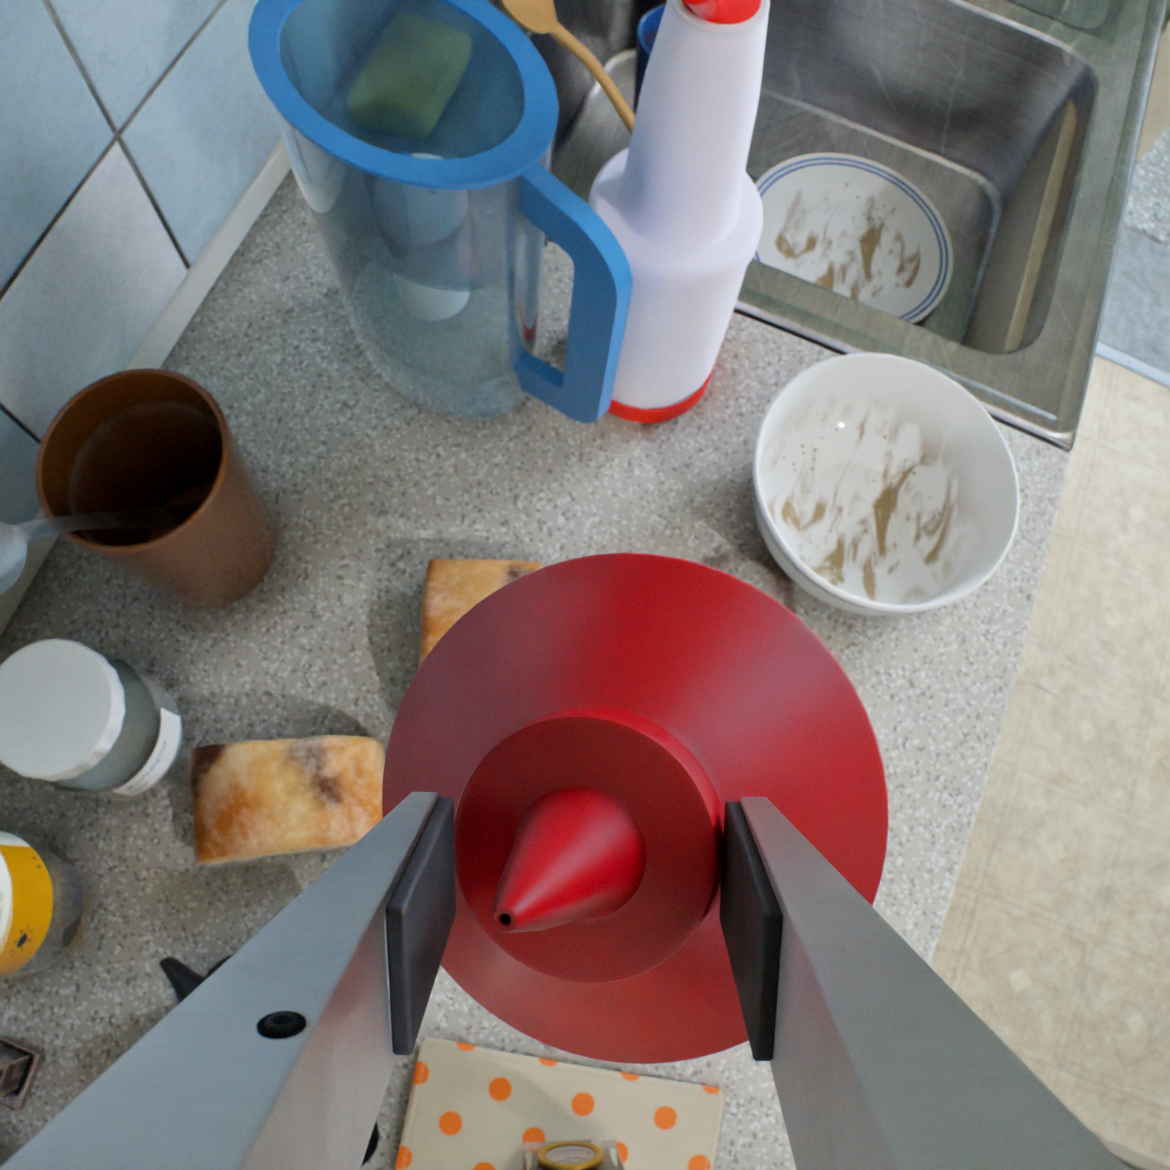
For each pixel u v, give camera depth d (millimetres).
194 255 602
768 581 597
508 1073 501
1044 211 740
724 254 469
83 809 530
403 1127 493
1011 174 876
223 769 507
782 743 133
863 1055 65
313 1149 66
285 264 641
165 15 478
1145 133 1249
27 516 542
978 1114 58
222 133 573
